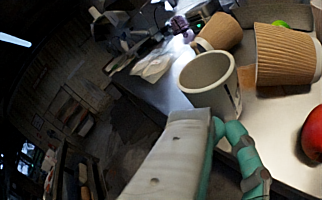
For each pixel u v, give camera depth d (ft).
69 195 4.956
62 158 3.536
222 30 0.740
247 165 0.201
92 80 9.674
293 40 0.254
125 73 2.527
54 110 7.878
